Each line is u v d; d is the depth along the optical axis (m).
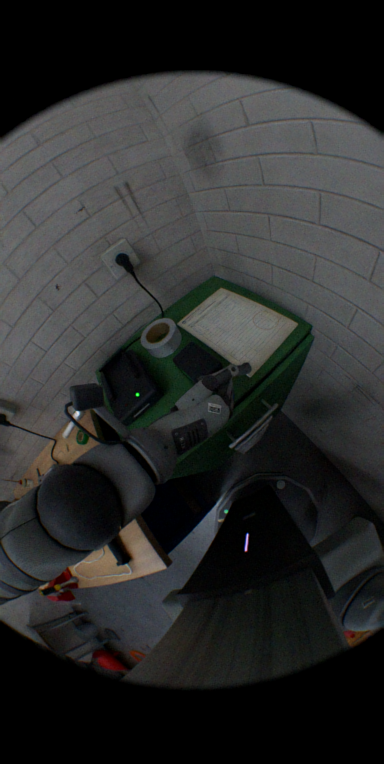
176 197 0.358
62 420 0.674
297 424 1.082
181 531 0.536
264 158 0.140
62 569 0.060
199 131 0.126
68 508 0.079
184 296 0.602
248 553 0.227
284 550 0.182
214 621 0.079
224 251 0.504
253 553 0.219
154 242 0.444
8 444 0.509
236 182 0.237
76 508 0.082
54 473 0.099
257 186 0.217
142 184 0.281
